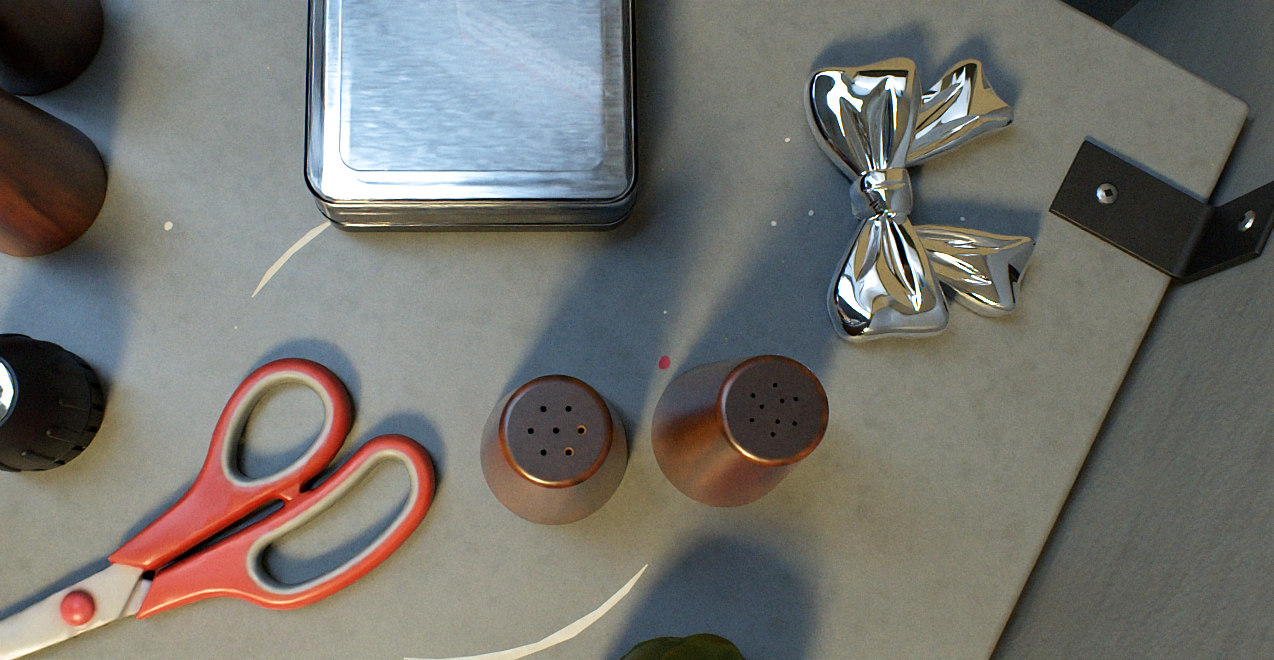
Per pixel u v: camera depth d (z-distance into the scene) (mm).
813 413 329
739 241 434
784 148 441
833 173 440
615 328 426
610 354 425
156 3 437
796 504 419
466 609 408
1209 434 362
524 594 409
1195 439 369
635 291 429
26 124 372
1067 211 439
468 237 429
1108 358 434
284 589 395
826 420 329
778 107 443
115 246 421
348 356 419
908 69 427
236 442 406
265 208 427
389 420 417
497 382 421
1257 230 397
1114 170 443
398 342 421
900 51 449
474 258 428
